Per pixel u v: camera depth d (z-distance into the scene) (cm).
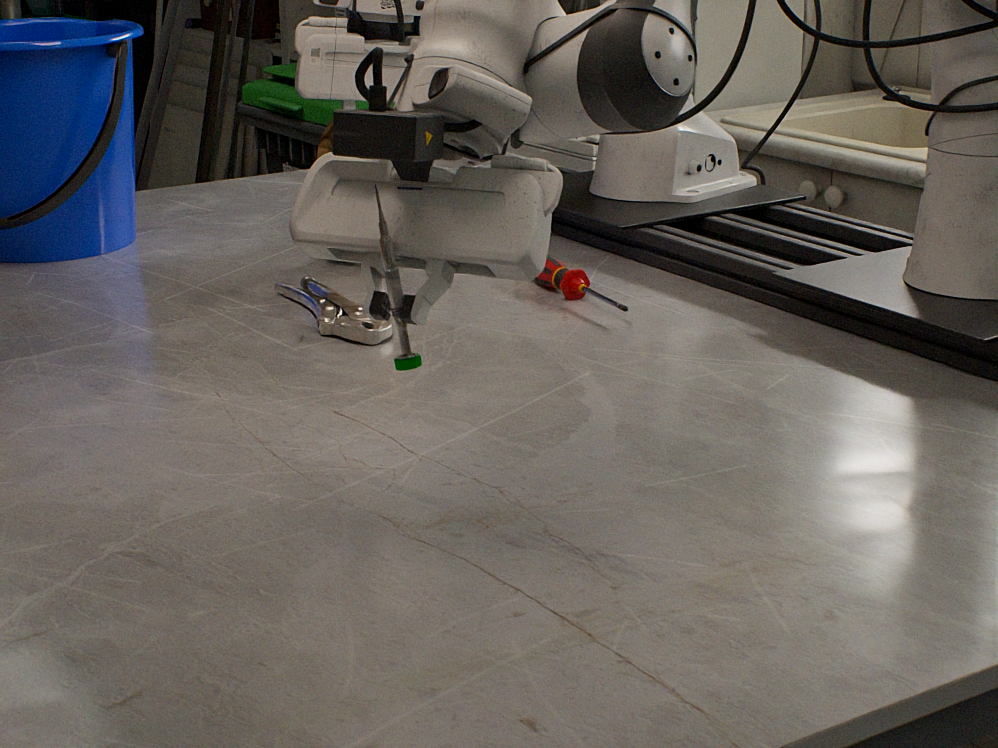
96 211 207.4
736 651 108.1
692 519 128.5
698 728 99.0
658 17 127.3
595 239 209.5
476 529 127.2
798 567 120.0
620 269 199.8
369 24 200.4
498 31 127.0
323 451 143.3
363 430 148.2
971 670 105.3
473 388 158.7
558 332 175.7
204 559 122.6
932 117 169.1
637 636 110.2
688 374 161.9
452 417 151.1
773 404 153.3
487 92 120.6
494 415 151.5
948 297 169.4
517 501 132.3
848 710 100.8
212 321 181.2
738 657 107.3
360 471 138.8
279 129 380.0
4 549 124.8
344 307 179.6
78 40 198.2
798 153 290.0
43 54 197.8
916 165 271.6
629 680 104.6
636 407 153.0
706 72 327.0
